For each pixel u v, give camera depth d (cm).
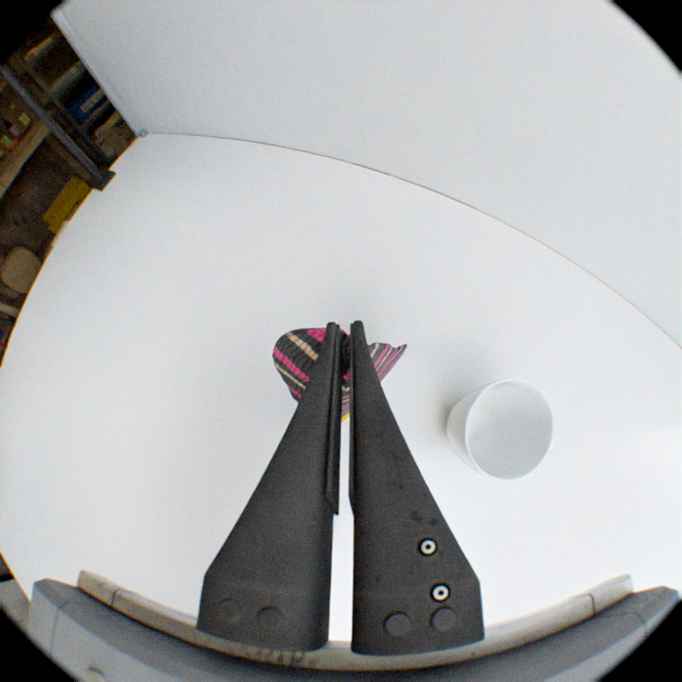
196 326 36.6
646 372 27.7
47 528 29.6
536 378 30.2
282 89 31.8
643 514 21.7
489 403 28.5
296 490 5.3
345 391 11.3
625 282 28.8
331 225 38.6
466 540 26.1
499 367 31.2
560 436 27.9
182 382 34.7
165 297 38.5
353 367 8.4
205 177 44.8
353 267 36.4
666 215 16.5
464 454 20.7
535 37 11.9
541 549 24.1
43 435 34.9
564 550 23.3
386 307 34.6
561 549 23.5
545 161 23.6
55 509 30.7
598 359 29.6
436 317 33.6
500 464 23.1
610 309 31.0
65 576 26.6
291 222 39.4
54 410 35.9
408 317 34.0
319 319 35.0
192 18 20.7
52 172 143.1
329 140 38.8
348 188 40.2
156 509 30.3
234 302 36.9
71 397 36.1
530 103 18.6
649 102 9.2
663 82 6.5
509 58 15.5
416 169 36.6
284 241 38.6
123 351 37.0
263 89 32.7
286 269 37.4
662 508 20.8
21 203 128.4
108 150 160.9
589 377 29.2
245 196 42.0
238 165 44.5
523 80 16.8
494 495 27.2
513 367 31.0
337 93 29.5
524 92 17.9
